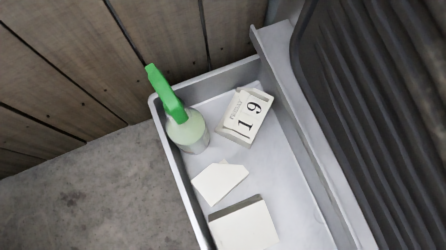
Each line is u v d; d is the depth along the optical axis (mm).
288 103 394
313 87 394
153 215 847
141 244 825
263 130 699
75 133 773
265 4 573
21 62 432
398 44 213
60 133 723
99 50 494
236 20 586
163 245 826
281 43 436
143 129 915
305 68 395
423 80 206
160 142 905
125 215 846
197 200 651
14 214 838
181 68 687
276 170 674
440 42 177
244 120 643
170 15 494
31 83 494
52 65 481
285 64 427
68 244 820
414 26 188
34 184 865
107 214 846
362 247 362
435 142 209
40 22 375
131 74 614
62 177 872
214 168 541
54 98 573
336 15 280
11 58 413
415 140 231
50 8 362
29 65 448
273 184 666
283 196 659
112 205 853
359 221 370
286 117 627
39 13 360
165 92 392
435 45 183
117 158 890
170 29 531
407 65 211
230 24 591
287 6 434
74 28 418
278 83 402
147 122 921
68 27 410
